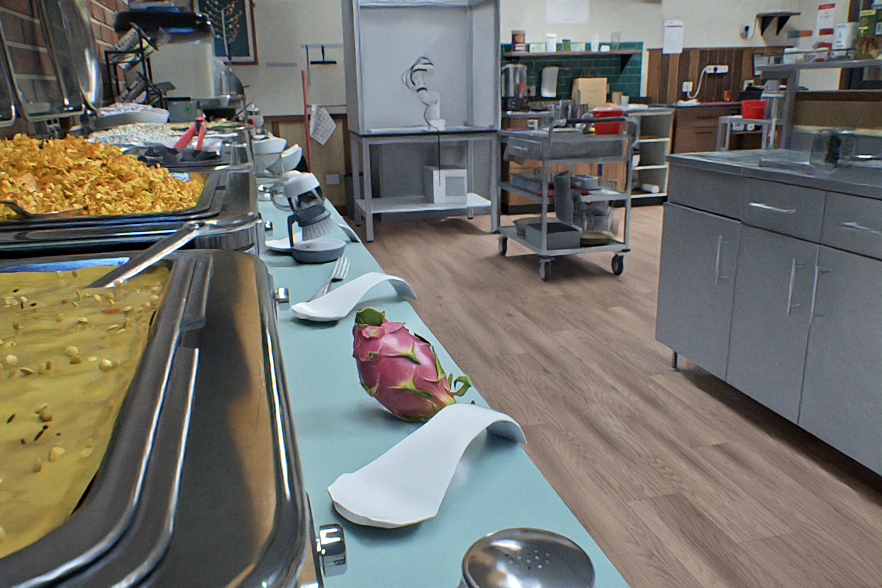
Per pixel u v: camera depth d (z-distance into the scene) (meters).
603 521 2.021
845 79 6.986
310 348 0.897
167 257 0.461
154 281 0.440
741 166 2.425
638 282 4.397
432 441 0.586
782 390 2.333
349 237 1.521
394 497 0.557
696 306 2.748
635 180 7.411
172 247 0.472
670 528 1.984
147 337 0.315
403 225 6.354
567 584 0.287
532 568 0.293
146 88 2.473
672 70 7.322
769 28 7.470
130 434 0.222
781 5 7.437
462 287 4.374
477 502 0.560
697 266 2.718
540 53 6.702
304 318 0.974
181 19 2.672
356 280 1.055
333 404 0.738
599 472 2.274
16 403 0.273
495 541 0.313
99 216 0.612
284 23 6.318
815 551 1.879
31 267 0.453
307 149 6.352
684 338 2.845
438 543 0.511
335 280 1.210
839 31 2.535
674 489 2.172
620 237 5.668
